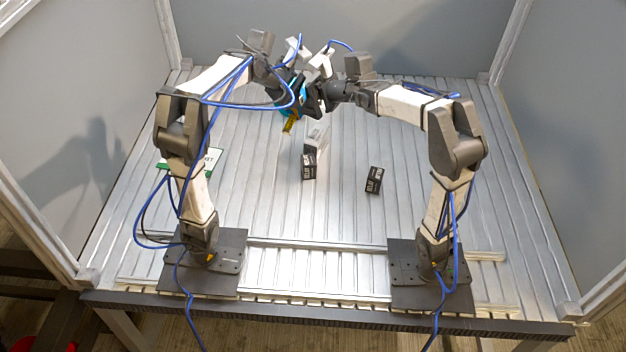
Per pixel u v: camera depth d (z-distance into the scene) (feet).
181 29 5.154
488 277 3.441
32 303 5.941
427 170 4.260
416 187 4.105
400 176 4.202
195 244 3.246
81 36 3.399
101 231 3.733
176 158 2.661
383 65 5.319
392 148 4.478
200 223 3.026
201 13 4.977
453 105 2.532
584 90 3.466
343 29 4.995
